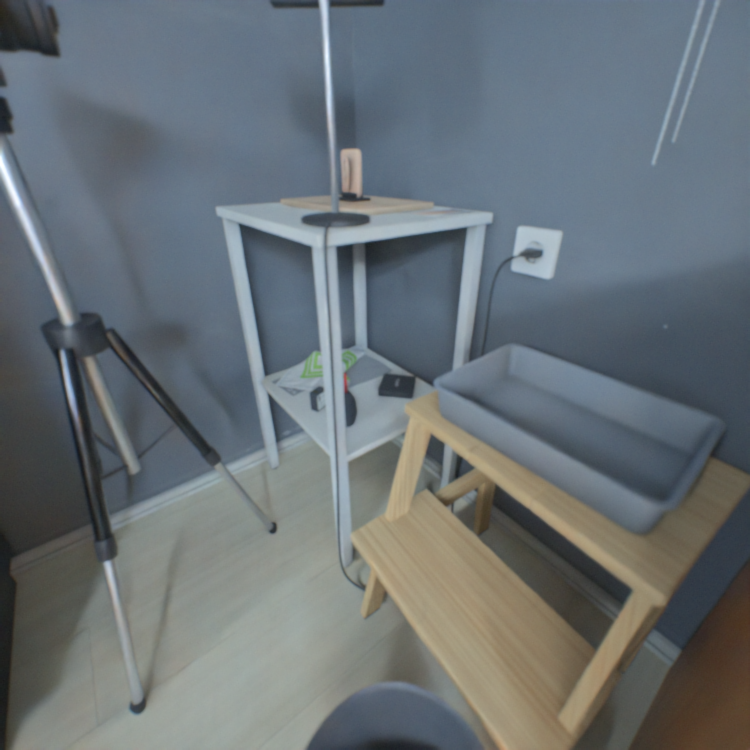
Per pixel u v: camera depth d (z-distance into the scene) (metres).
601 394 0.575
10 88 0.602
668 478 0.465
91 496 0.557
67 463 0.855
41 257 0.488
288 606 0.797
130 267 0.790
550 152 0.620
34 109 0.626
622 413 0.558
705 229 0.497
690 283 0.526
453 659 0.497
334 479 0.747
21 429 0.778
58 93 0.636
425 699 0.456
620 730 0.623
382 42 0.828
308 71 0.860
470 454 0.511
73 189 0.692
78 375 0.533
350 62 0.910
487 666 0.490
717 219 0.485
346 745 0.478
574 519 0.415
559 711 0.450
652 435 0.533
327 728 0.433
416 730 0.491
